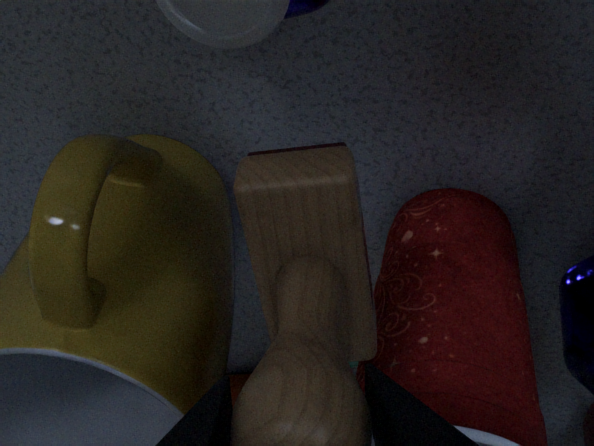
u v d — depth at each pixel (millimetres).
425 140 307
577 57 273
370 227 343
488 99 290
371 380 188
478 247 297
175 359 259
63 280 231
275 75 298
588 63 274
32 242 229
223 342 288
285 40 287
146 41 296
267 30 211
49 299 236
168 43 295
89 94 318
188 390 260
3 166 353
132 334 252
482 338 267
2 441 296
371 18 276
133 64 304
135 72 307
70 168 235
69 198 229
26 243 283
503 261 299
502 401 252
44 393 315
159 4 211
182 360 261
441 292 280
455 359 260
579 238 329
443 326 270
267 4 206
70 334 246
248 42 214
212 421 175
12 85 321
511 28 270
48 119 330
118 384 331
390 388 183
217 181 325
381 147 313
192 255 284
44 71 313
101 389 328
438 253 294
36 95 322
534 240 334
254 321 400
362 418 176
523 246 337
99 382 330
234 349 419
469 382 253
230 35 214
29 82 318
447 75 286
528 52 275
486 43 275
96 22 294
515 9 265
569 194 314
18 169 353
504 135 300
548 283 350
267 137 318
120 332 251
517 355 272
